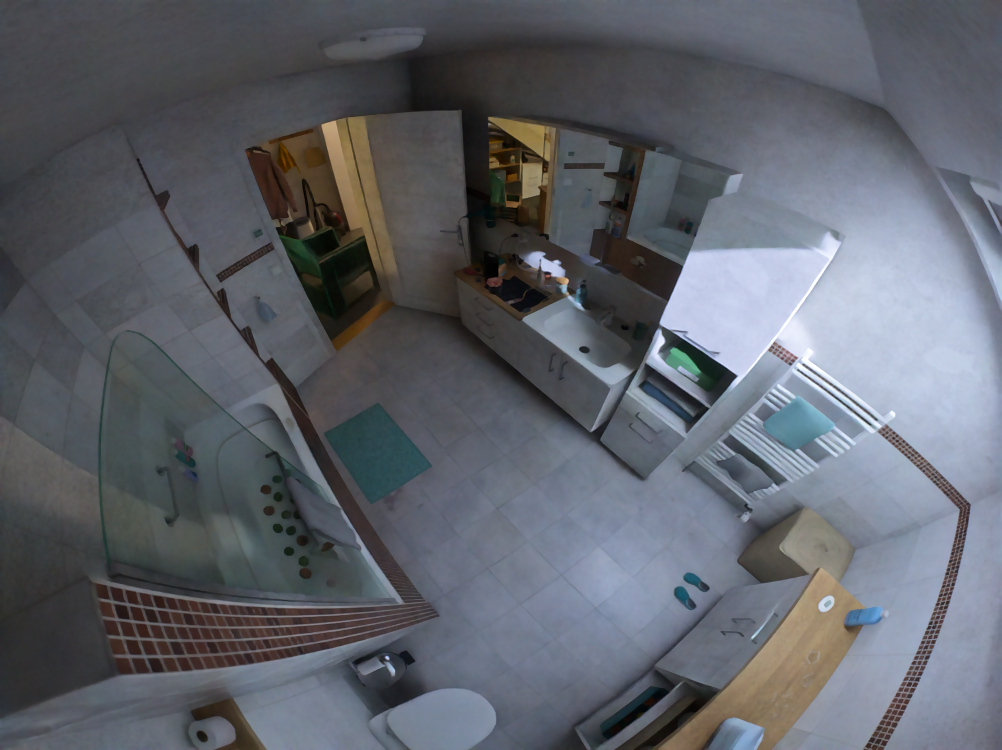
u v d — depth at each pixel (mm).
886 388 974
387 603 1138
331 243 3659
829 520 1410
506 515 2092
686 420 1682
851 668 590
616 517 2058
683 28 456
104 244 983
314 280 3706
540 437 2490
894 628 584
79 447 842
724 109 964
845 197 815
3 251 605
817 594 915
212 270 1767
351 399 2726
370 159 2260
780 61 507
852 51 219
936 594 527
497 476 2283
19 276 710
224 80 861
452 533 2008
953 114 117
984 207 351
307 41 565
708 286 1143
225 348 1754
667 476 2238
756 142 959
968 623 317
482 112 1949
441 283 3092
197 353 1647
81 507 693
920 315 760
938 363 746
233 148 1489
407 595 1453
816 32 214
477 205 2607
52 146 441
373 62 1884
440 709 988
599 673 1378
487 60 1619
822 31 201
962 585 446
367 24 504
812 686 631
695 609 1591
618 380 1766
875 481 1113
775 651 790
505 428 2546
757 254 930
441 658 1464
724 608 1400
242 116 1422
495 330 2471
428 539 1978
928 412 826
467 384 2831
